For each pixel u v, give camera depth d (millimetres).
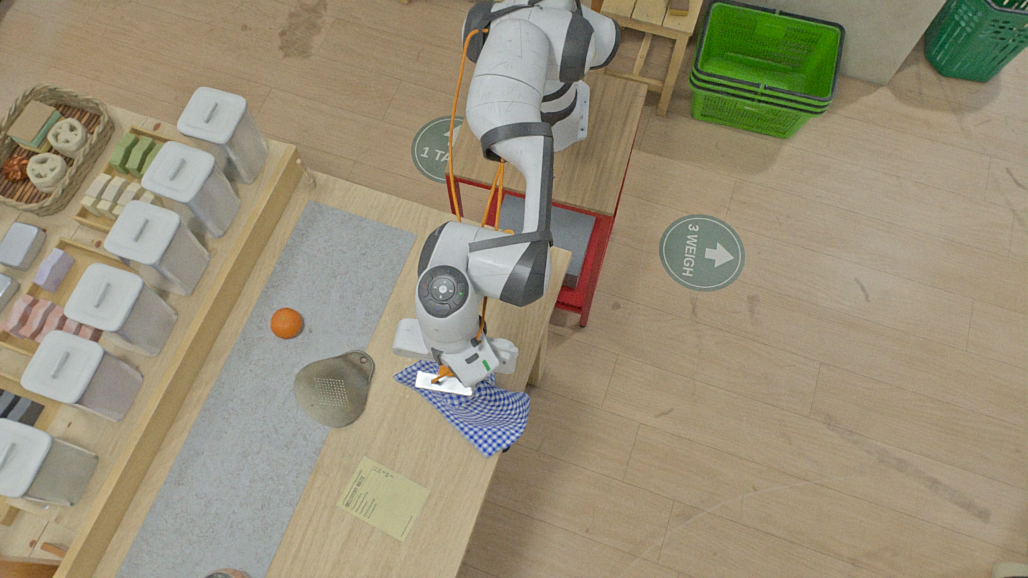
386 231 1685
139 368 1552
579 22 1215
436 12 3030
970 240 2616
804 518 2284
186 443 1516
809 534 2267
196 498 1476
